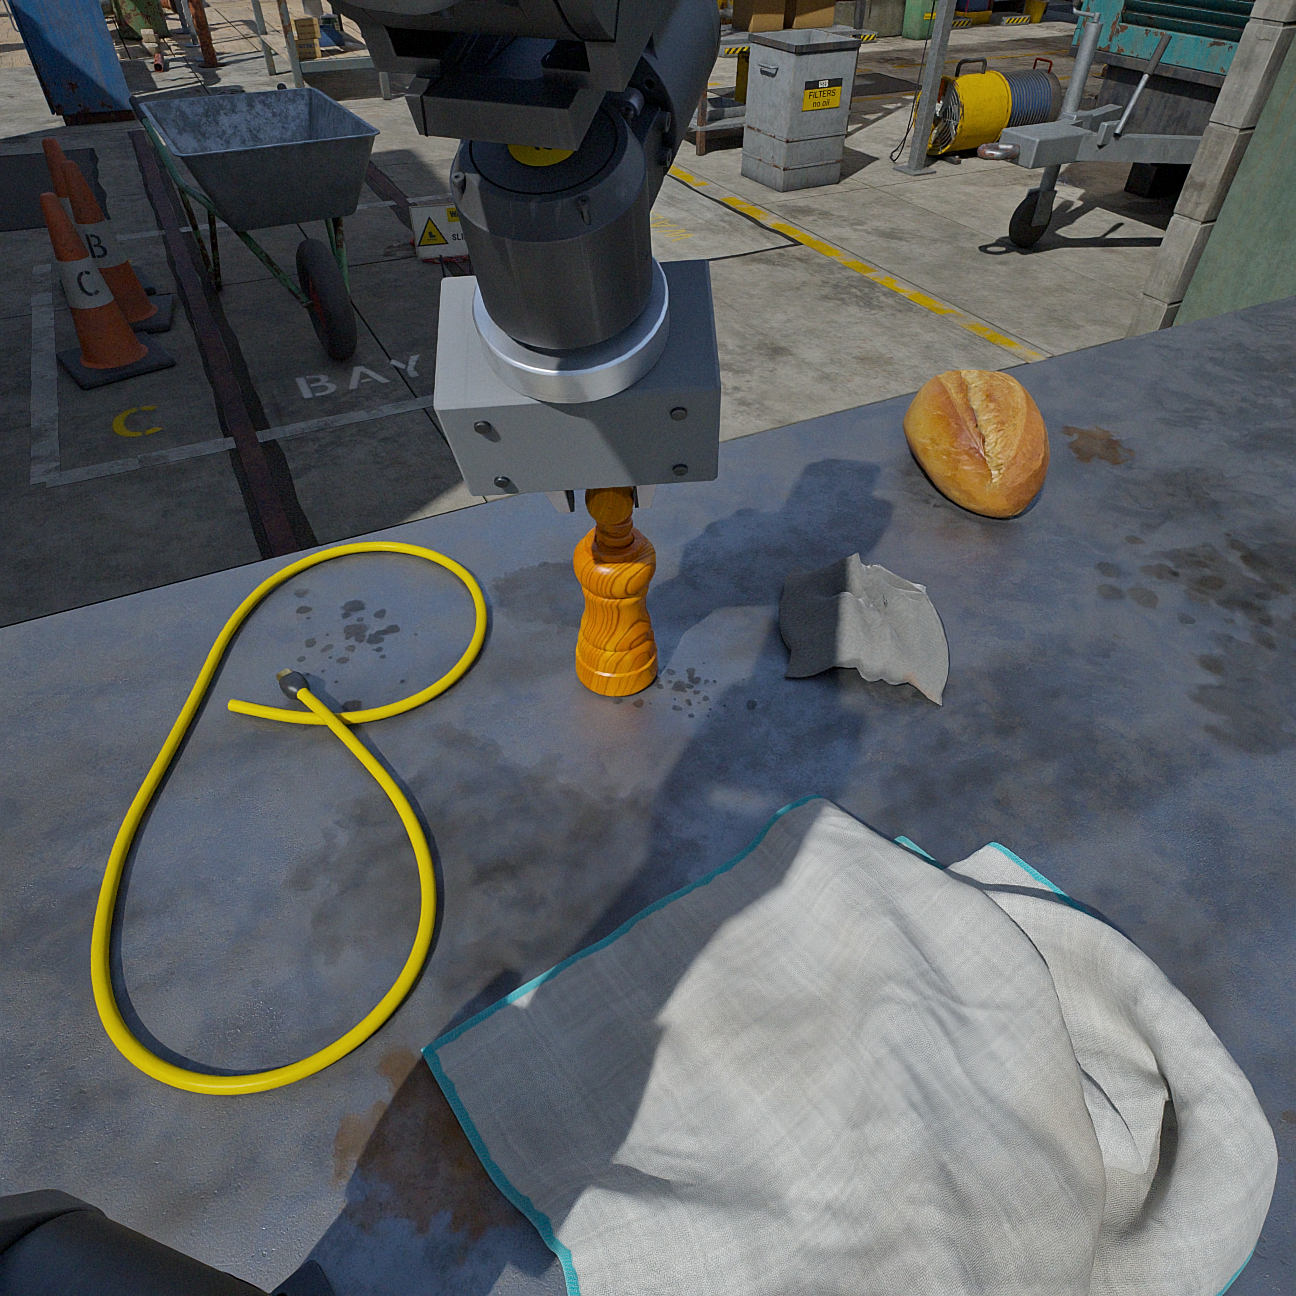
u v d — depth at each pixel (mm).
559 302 269
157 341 2937
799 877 429
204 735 507
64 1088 363
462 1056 372
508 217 246
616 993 391
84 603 1928
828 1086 355
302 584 611
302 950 409
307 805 471
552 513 679
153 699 528
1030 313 3197
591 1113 356
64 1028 381
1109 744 509
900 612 553
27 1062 371
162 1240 324
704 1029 378
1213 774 494
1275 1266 322
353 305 3192
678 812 470
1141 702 535
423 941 406
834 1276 306
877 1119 329
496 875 440
